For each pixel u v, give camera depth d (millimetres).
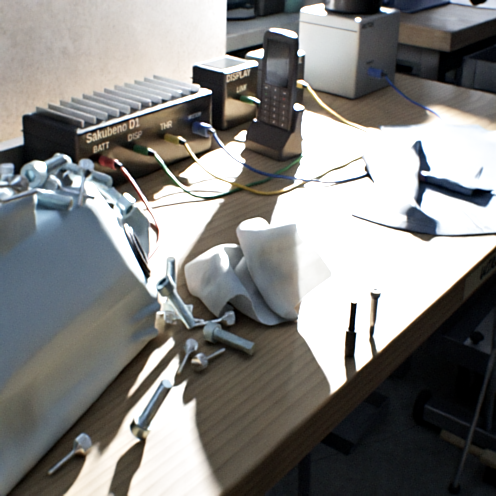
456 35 1884
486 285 2440
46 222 555
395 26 1513
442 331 2209
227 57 1310
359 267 866
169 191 1035
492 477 1912
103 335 638
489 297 2436
